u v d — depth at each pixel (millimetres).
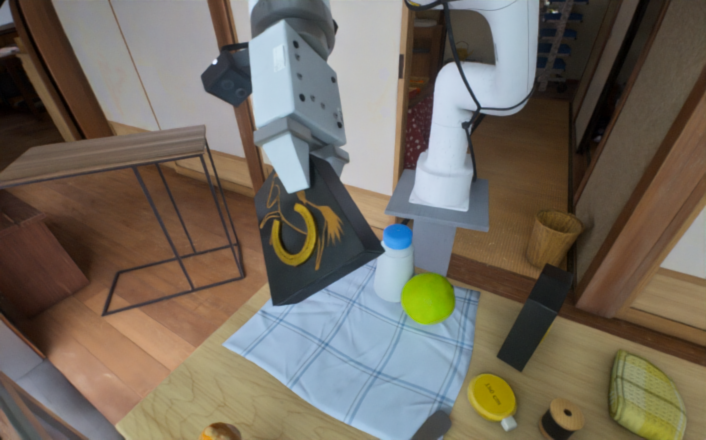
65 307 1319
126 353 1139
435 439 302
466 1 386
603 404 328
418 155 2292
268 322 420
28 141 3009
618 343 386
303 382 352
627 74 3450
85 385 1044
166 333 1208
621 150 1355
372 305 441
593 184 1644
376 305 441
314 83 263
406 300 394
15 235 1155
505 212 1861
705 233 945
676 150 864
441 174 645
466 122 575
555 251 1382
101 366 1099
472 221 634
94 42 2063
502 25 384
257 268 1500
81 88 2363
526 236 1670
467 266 1493
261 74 244
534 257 1465
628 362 344
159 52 1741
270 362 372
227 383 353
